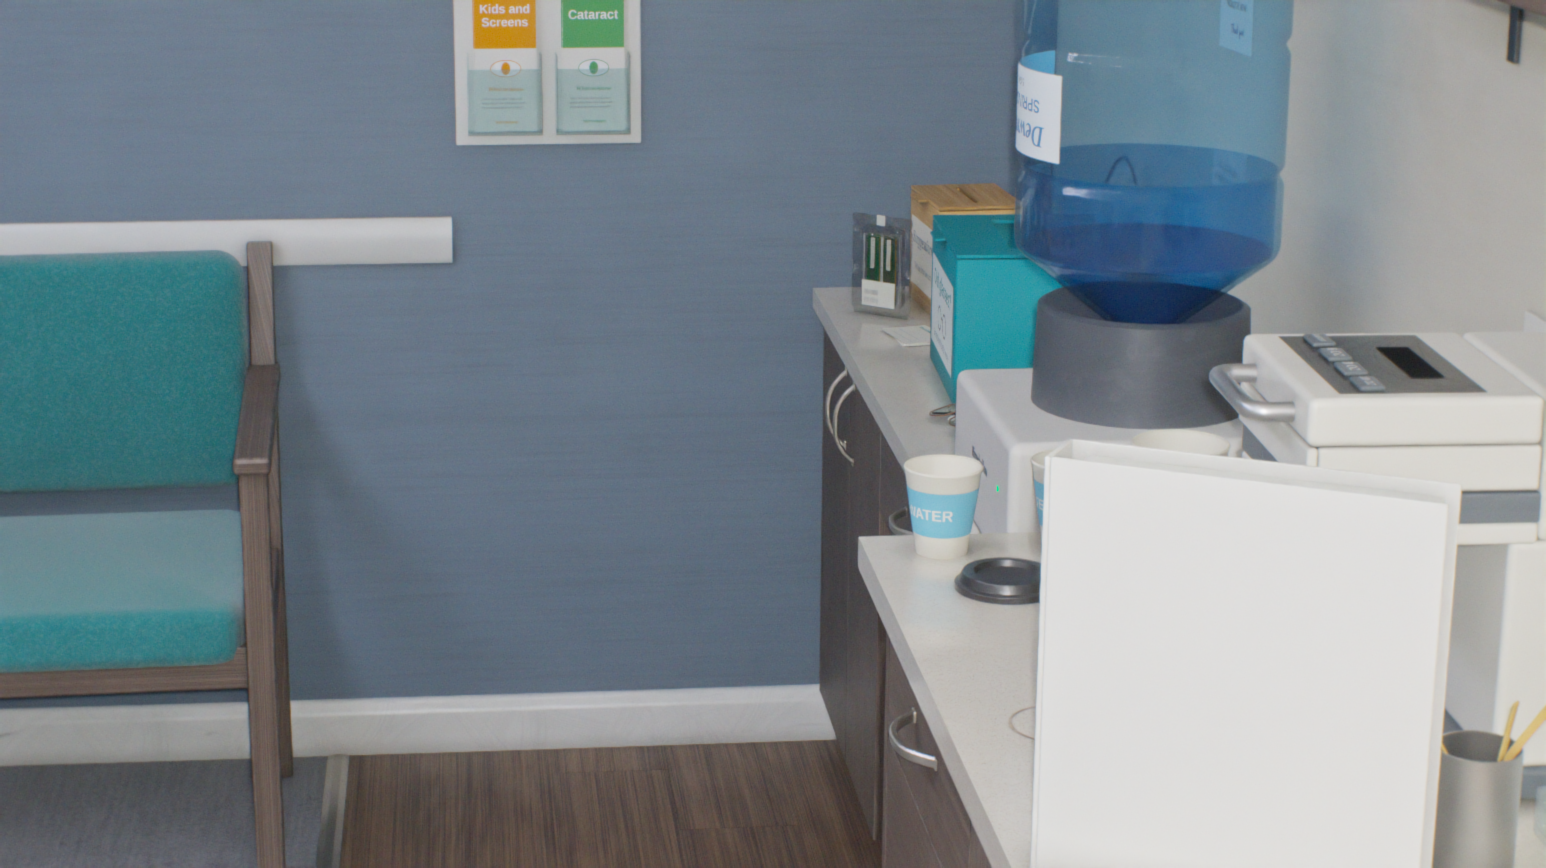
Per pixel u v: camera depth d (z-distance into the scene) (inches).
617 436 172.38
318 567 172.61
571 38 164.70
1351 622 69.18
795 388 172.75
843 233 170.45
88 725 173.29
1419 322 105.37
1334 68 114.94
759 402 172.75
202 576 153.21
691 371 171.76
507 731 176.28
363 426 170.52
